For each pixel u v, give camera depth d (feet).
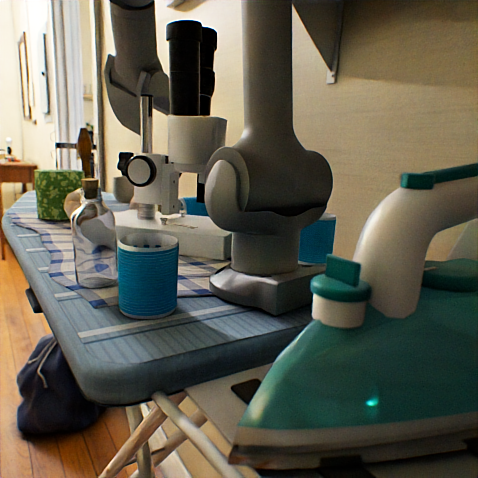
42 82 9.717
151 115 1.890
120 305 1.137
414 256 0.741
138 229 1.784
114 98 2.343
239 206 1.176
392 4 1.820
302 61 2.312
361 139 1.994
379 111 1.899
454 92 1.611
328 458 0.692
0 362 6.535
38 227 2.191
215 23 3.084
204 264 1.657
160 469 4.535
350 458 0.700
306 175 1.267
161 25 3.924
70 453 4.721
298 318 1.173
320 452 0.699
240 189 1.166
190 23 1.627
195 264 1.651
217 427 0.802
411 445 0.731
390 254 0.742
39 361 4.987
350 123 2.046
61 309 1.170
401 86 1.799
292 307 1.213
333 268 0.746
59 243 1.879
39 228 2.161
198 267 1.612
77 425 5.062
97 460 4.631
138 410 2.496
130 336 1.018
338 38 2.060
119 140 5.294
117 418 5.317
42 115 10.693
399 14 1.793
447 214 0.778
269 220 1.215
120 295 1.130
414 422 0.735
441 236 1.684
